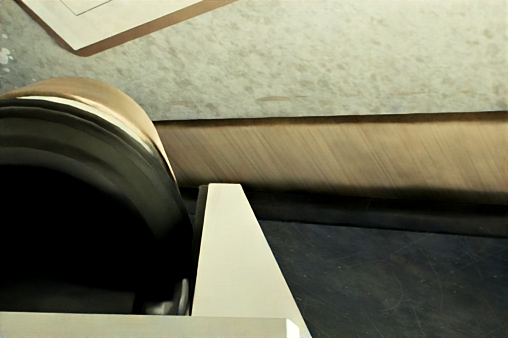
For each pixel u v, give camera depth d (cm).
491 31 33.8
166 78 45.0
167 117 48.0
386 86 38.9
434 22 34.6
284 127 44.5
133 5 40.5
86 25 43.2
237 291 15.5
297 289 54.8
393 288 49.8
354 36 37.1
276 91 42.3
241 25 39.4
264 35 39.3
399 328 53.6
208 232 17.4
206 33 40.8
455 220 42.3
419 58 36.6
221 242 17.0
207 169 50.8
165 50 43.1
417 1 34.1
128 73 46.0
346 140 43.2
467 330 50.4
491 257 43.3
